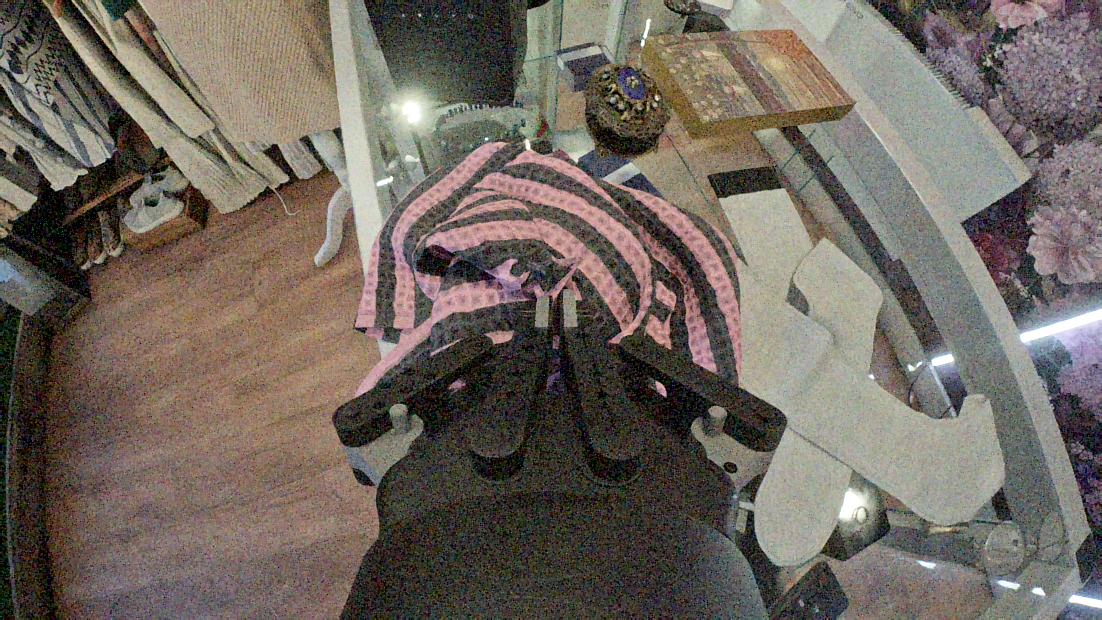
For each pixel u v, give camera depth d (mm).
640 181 563
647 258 195
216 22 493
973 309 247
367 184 280
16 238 1015
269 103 654
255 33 532
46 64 624
